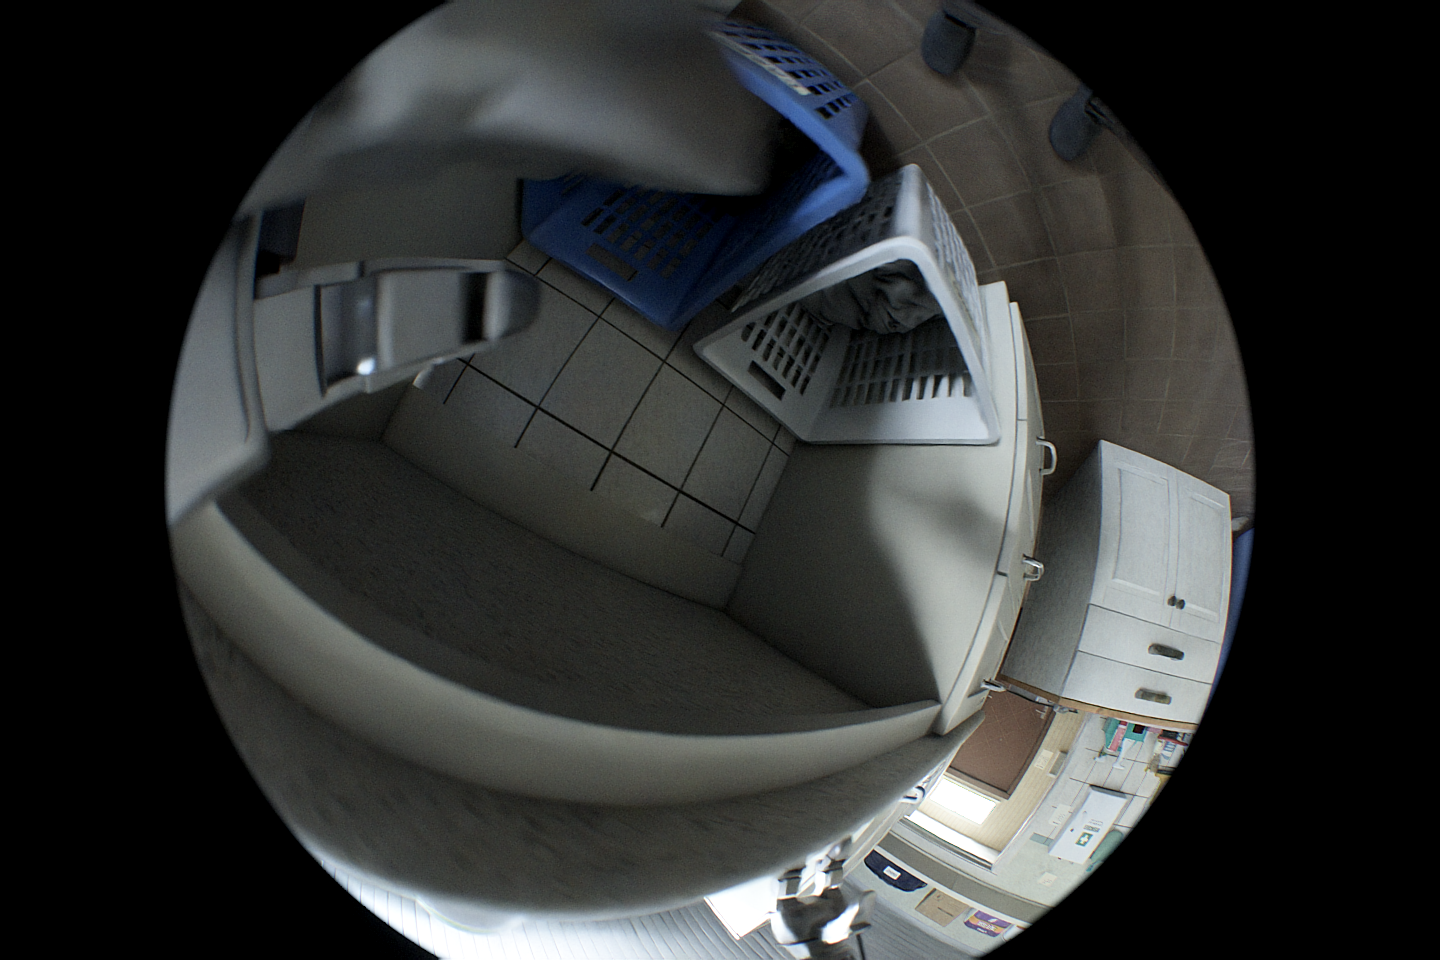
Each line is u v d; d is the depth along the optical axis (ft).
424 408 1.274
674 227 1.650
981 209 1.069
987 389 0.959
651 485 2.047
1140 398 0.994
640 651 0.875
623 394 1.921
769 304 1.219
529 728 0.226
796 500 2.262
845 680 1.320
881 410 1.821
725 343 1.899
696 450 2.187
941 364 1.692
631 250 1.559
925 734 0.874
